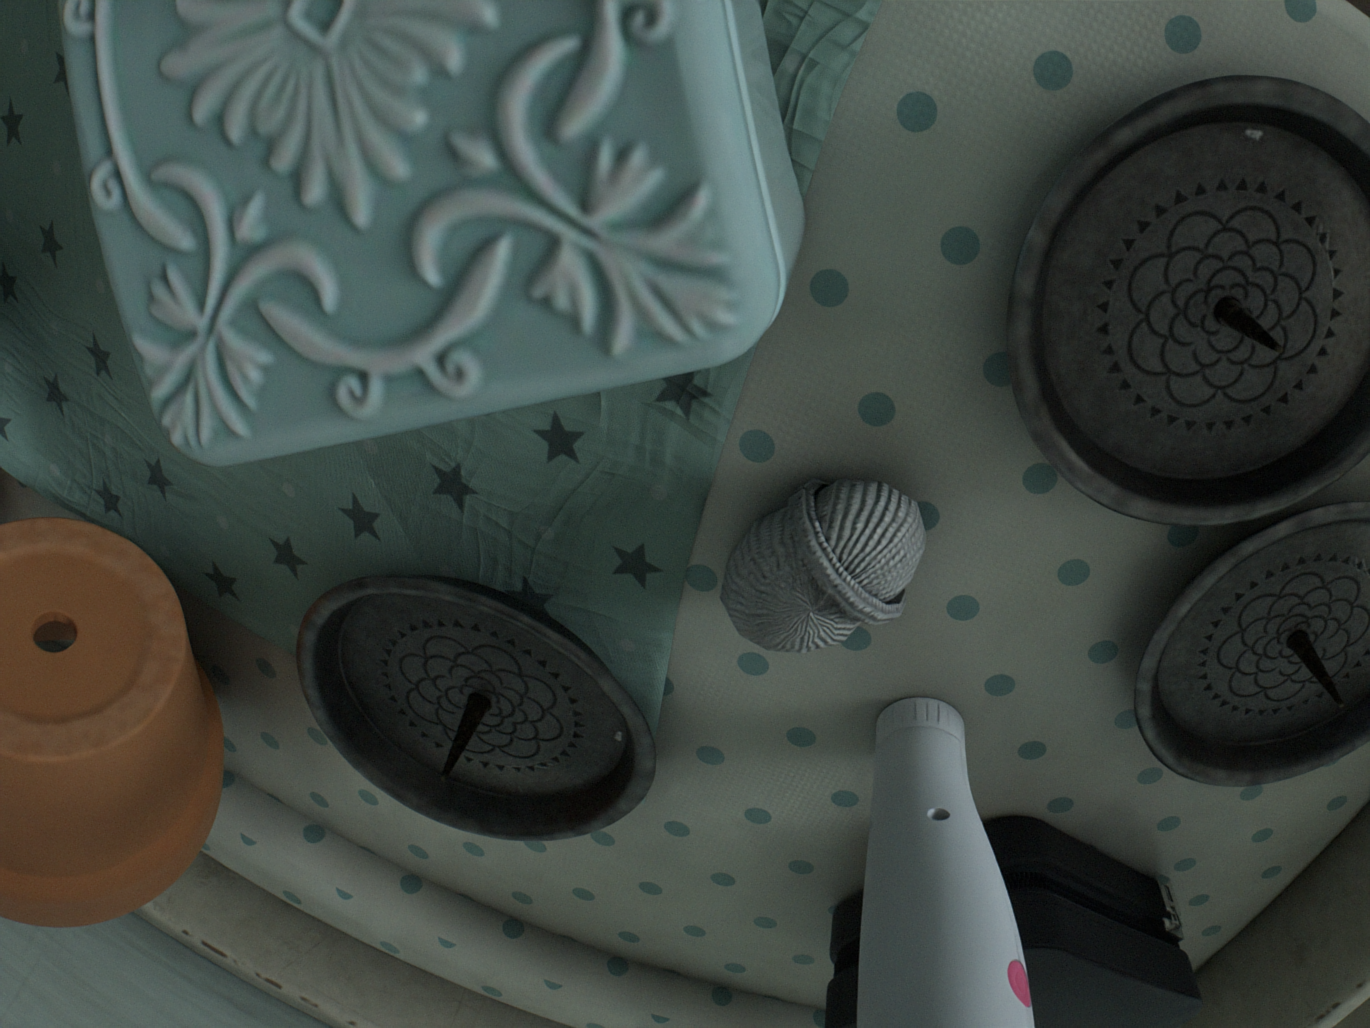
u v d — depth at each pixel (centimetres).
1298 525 17.6
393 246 7.9
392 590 13.3
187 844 10.3
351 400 7.8
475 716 15.0
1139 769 20.8
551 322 8.6
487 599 14.1
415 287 8.0
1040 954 15.6
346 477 14.9
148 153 6.5
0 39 10.0
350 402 7.8
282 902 15.4
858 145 15.7
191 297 6.9
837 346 16.5
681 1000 19.4
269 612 15.0
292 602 15.1
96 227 6.2
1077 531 18.4
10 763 5.7
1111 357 17.1
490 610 14.1
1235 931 24.2
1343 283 17.7
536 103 8.2
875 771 16.6
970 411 17.3
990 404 17.4
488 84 8.0
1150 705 18.2
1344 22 17.0
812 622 14.7
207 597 14.4
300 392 7.6
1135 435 17.6
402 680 14.9
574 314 8.6
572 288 8.5
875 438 17.1
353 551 15.2
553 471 15.9
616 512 16.3
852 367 16.6
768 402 16.5
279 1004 12.8
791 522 14.9
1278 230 17.1
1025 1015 10.1
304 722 15.9
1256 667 19.9
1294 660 20.1
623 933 19.5
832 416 16.8
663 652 17.3
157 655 10.4
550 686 16.2
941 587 18.2
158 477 13.5
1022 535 18.2
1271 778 19.7
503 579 16.2
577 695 16.5
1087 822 21.0
